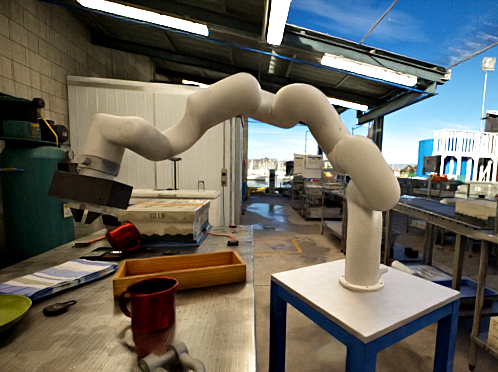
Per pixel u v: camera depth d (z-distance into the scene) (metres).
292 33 3.313
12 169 2.395
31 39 3.067
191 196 3.455
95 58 4.355
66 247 1.027
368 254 0.735
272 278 0.825
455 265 1.888
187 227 1.093
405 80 3.621
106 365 0.430
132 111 3.858
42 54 3.238
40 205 2.578
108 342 0.486
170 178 4.059
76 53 3.876
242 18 3.153
